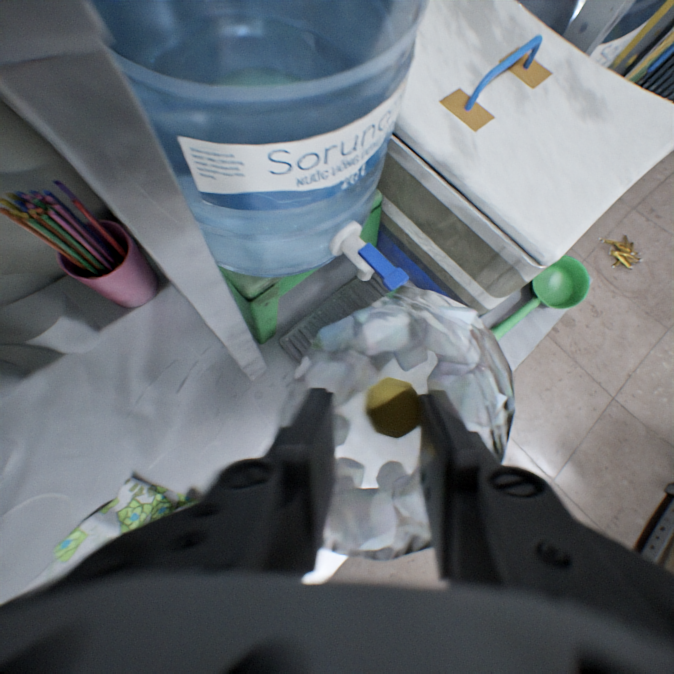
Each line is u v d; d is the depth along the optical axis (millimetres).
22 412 504
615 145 441
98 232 503
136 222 169
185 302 580
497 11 501
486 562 62
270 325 537
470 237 454
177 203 179
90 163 134
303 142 247
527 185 405
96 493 479
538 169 416
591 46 509
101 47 115
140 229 174
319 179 289
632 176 428
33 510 470
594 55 806
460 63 463
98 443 499
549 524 52
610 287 1649
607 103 463
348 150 278
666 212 1830
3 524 466
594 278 1656
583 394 1458
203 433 518
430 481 88
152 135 143
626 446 1405
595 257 1697
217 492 61
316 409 91
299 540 69
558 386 1458
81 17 108
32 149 433
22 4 104
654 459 1401
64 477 482
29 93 113
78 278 457
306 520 75
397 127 430
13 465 484
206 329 569
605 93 468
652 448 1414
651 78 1982
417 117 422
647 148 442
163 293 581
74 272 481
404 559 1192
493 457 82
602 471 1362
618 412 1448
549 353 1503
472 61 467
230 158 249
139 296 544
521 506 56
